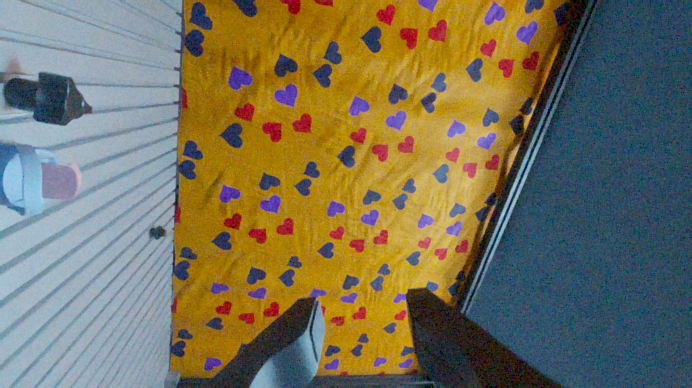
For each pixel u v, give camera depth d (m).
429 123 0.863
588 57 2.297
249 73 0.724
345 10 0.727
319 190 0.873
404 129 0.862
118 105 0.461
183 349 0.973
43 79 0.280
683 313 1.575
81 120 0.382
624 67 2.035
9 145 0.270
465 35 0.802
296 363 0.102
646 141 1.849
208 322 0.947
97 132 0.418
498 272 2.864
